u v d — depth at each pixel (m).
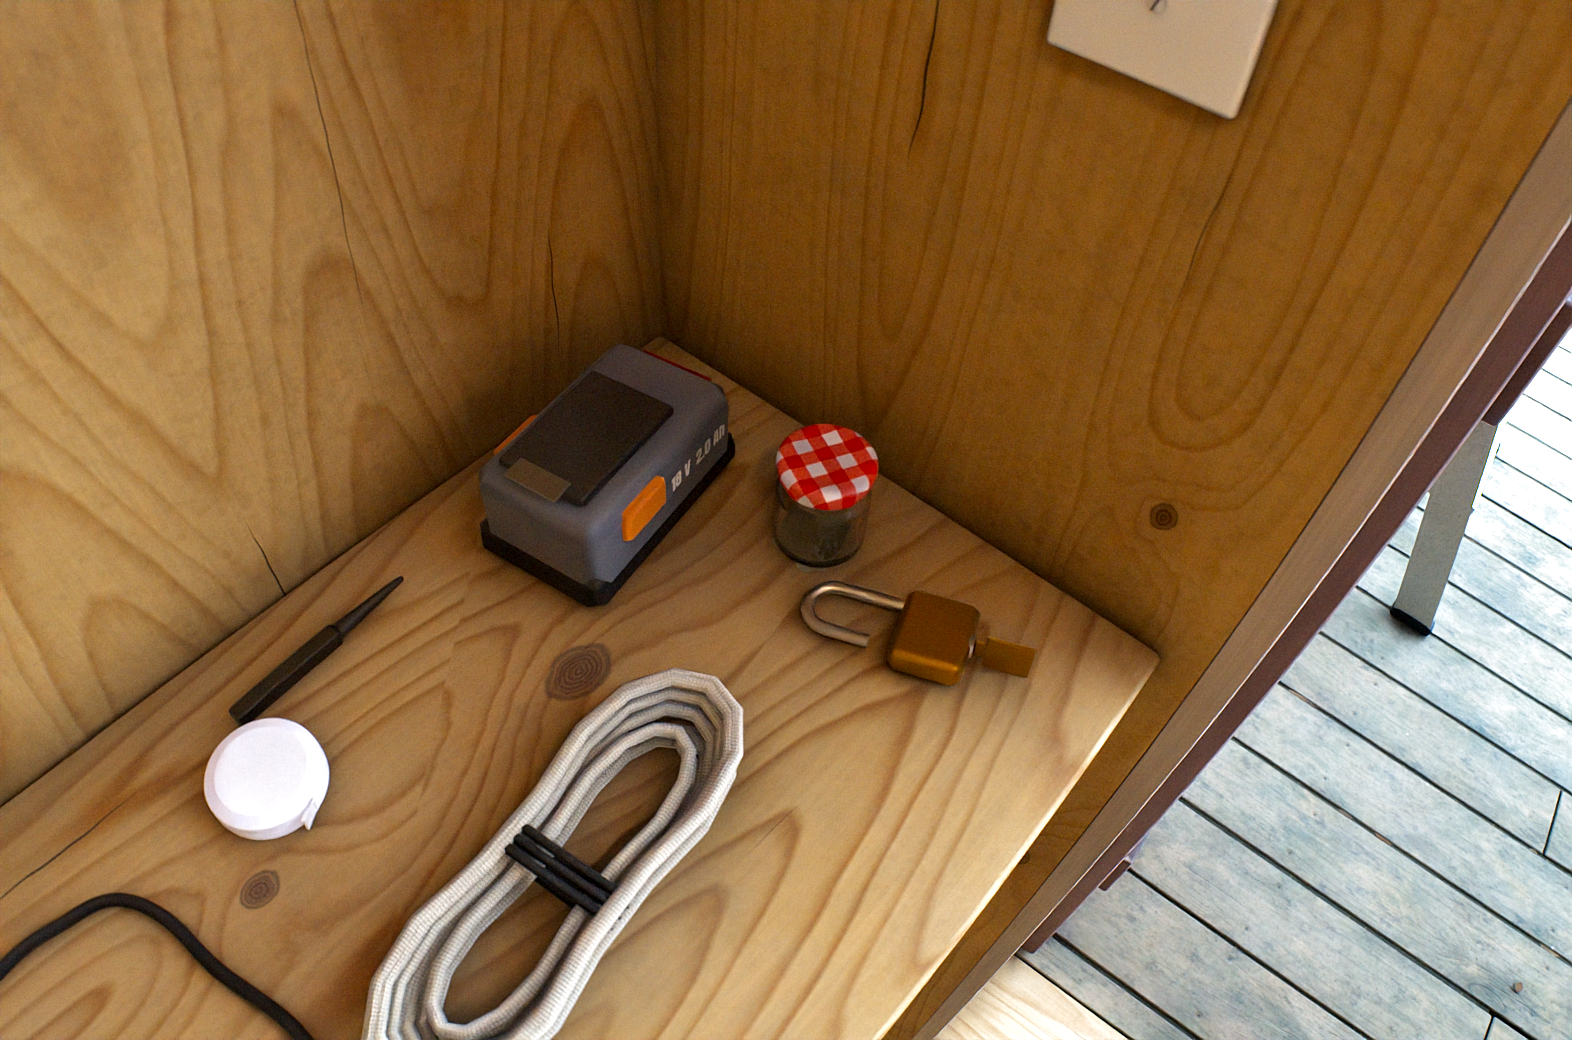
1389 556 1.697
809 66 0.404
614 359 0.486
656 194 0.518
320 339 0.400
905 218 0.419
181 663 0.427
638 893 0.368
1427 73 0.250
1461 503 1.432
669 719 0.424
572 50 0.419
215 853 0.371
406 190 0.393
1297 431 0.347
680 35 0.441
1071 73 0.329
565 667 0.438
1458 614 1.616
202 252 0.335
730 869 0.382
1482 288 0.272
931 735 0.423
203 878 0.363
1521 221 0.254
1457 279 0.276
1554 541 1.739
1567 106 0.230
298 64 0.324
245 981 0.336
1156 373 0.377
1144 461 0.406
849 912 0.372
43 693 0.371
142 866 0.364
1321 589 0.621
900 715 0.429
